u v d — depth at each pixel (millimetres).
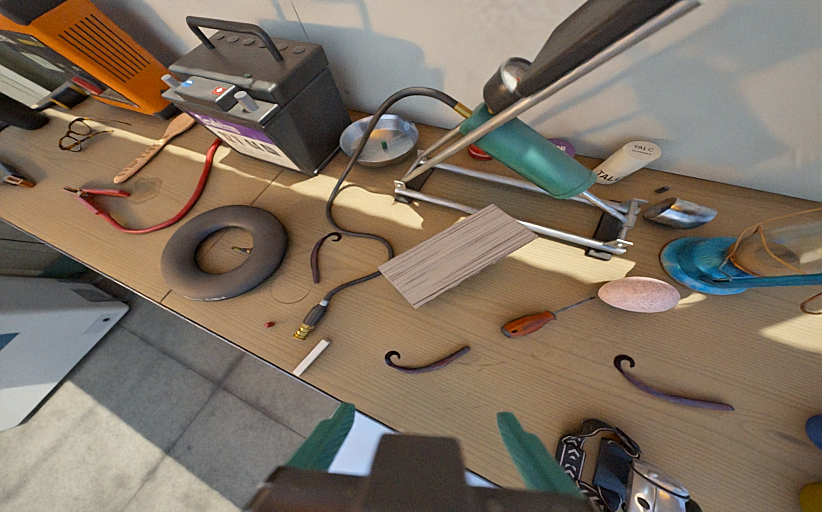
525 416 277
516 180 372
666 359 282
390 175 430
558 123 357
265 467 1008
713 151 313
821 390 256
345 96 470
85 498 1040
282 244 377
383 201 411
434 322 327
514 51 286
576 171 251
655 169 372
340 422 140
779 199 336
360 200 417
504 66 178
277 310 359
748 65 225
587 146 377
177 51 528
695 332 289
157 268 412
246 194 452
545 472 100
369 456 318
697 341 285
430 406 291
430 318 330
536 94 161
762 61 219
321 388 312
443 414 287
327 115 391
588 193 284
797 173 302
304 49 310
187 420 1111
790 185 320
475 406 286
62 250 454
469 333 317
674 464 248
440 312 331
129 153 536
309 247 393
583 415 271
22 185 517
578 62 130
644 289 264
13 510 1054
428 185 412
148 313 1341
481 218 224
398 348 320
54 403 1211
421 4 274
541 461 107
